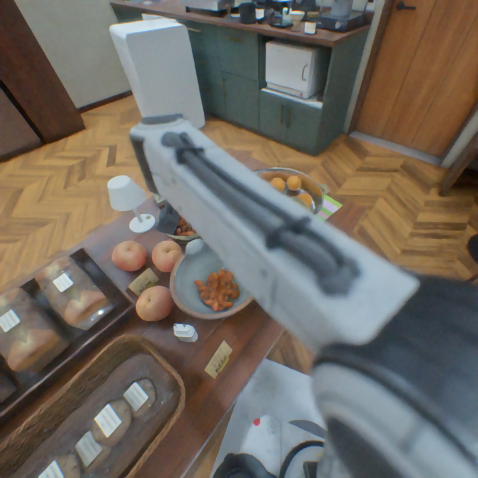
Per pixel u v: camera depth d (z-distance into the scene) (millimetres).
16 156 2306
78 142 2464
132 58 1899
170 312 553
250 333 545
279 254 98
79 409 454
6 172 2144
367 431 62
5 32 1877
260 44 1909
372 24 1871
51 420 422
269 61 1960
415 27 1824
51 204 1878
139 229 732
